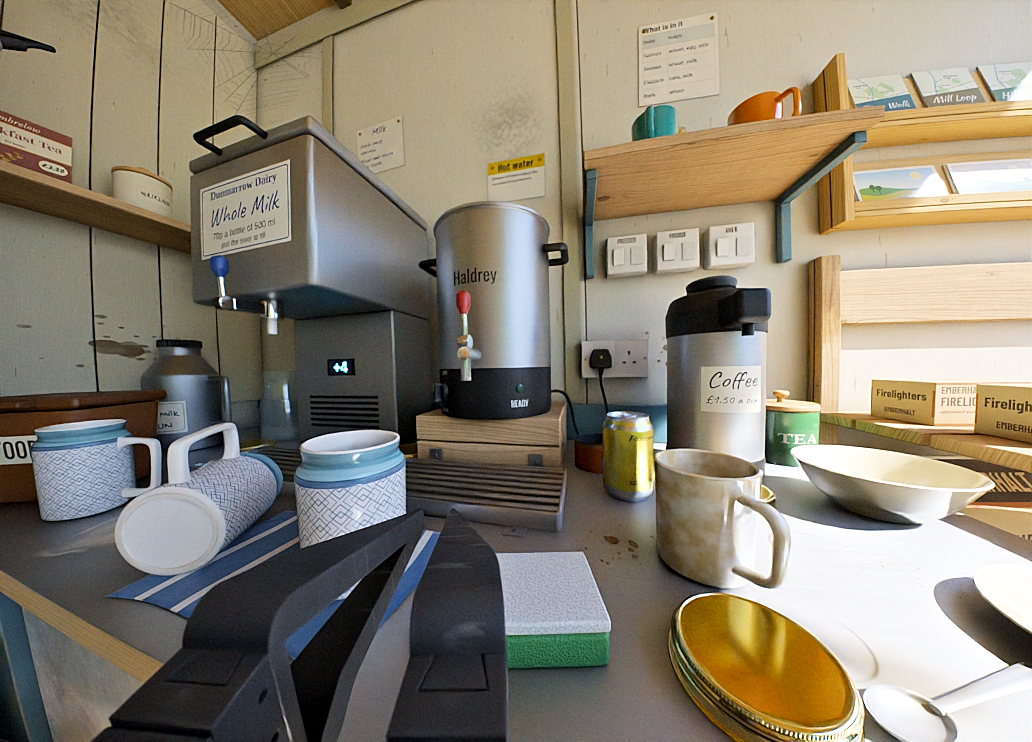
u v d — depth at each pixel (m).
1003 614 0.151
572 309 0.673
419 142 0.761
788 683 0.130
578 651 0.158
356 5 0.780
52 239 0.525
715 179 0.502
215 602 0.056
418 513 0.124
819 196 0.541
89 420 0.383
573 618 0.160
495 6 0.690
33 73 0.481
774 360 0.580
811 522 0.296
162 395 0.494
